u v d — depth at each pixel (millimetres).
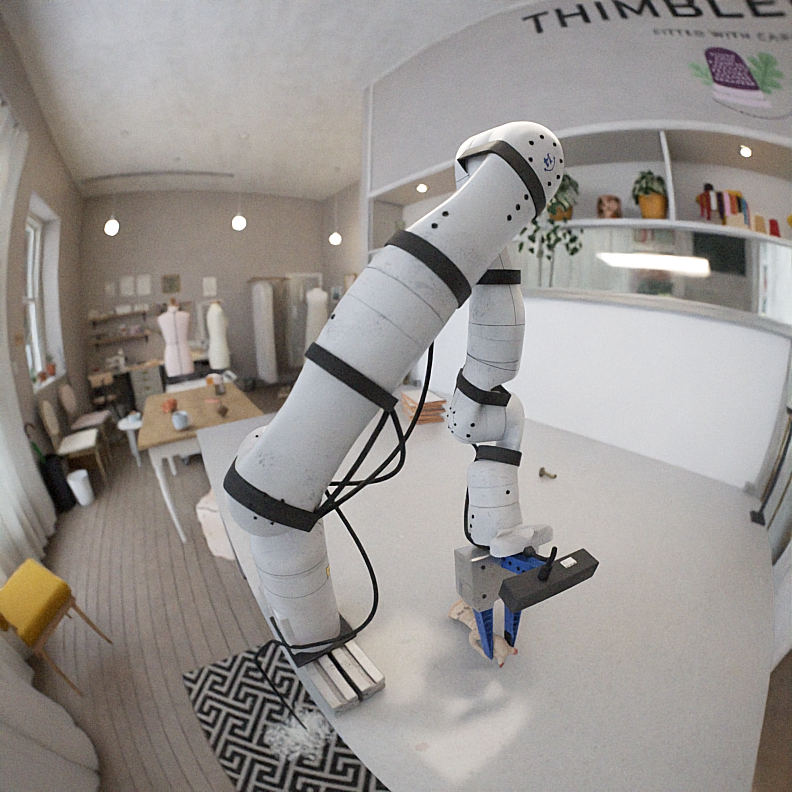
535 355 1311
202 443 1087
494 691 320
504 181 225
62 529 1406
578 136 1015
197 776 383
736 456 695
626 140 917
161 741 469
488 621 362
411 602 494
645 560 519
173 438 1470
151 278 3724
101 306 3295
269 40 1154
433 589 522
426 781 192
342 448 265
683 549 516
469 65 1245
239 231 4429
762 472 586
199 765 440
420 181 1869
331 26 1122
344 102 2180
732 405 700
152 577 1317
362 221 2361
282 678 940
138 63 824
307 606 320
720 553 460
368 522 715
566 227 1234
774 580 458
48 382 1898
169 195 3491
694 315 766
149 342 3949
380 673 330
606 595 457
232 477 245
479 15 977
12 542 785
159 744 450
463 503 789
